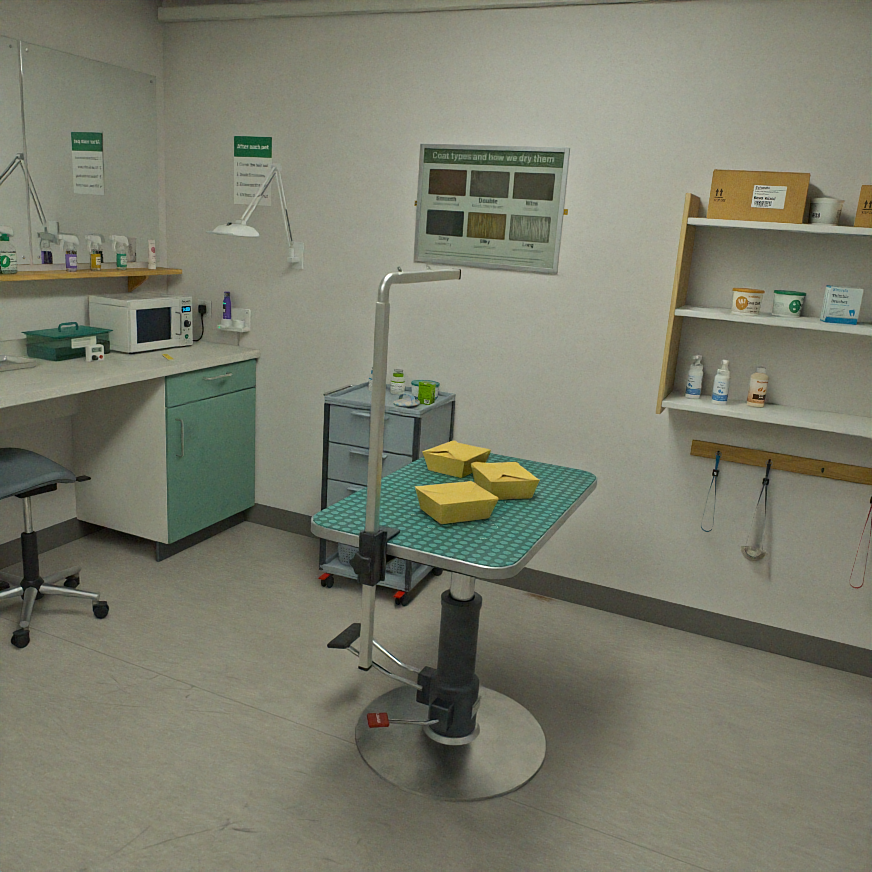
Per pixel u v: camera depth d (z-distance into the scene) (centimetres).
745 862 209.6
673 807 228.1
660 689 287.2
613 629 328.5
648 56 293.3
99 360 334.9
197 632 304.3
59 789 218.9
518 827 216.4
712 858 210.2
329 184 357.4
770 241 289.0
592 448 332.1
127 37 359.6
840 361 287.5
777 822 224.9
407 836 210.6
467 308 342.3
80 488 372.6
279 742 244.5
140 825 208.2
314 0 337.3
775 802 233.0
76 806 213.2
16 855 196.1
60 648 287.3
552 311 327.3
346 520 206.0
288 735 248.0
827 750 258.8
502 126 320.4
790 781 242.5
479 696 271.6
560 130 311.5
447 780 229.8
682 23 286.5
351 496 223.9
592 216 313.1
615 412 325.0
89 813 211.1
